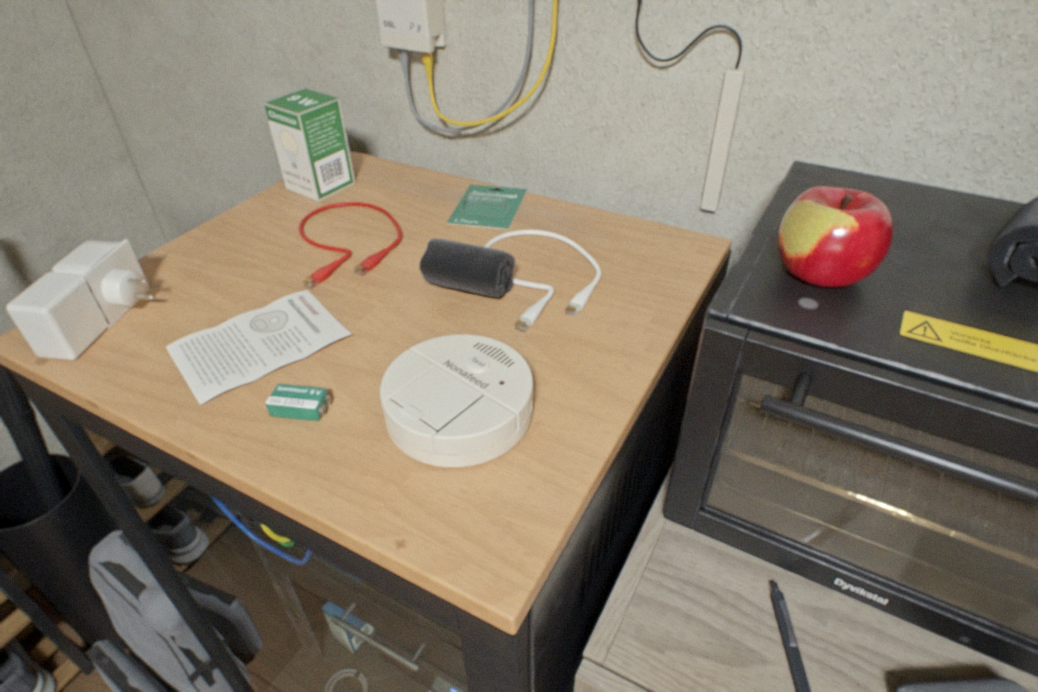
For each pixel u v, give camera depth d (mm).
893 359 434
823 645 550
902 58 641
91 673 1337
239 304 686
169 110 1251
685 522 607
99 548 1110
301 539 537
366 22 919
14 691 1203
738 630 561
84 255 648
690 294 684
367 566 500
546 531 465
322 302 686
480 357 550
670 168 825
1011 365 427
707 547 624
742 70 710
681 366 717
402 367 546
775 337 465
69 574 1191
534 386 581
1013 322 462
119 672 1144
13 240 1254
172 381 595
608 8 749
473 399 515
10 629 1166
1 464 1362
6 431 1351
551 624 521
